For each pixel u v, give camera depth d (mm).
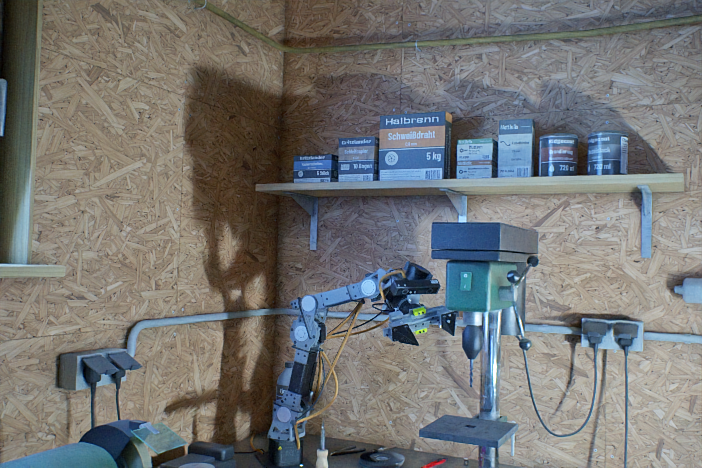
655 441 1847
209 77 2038
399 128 2055
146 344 1812
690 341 1802
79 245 1612
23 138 1506
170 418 1898
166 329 1880
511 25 2068
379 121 2238
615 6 1945
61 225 1565
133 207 1765
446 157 2007
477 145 1945
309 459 2000
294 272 2347
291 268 2353
